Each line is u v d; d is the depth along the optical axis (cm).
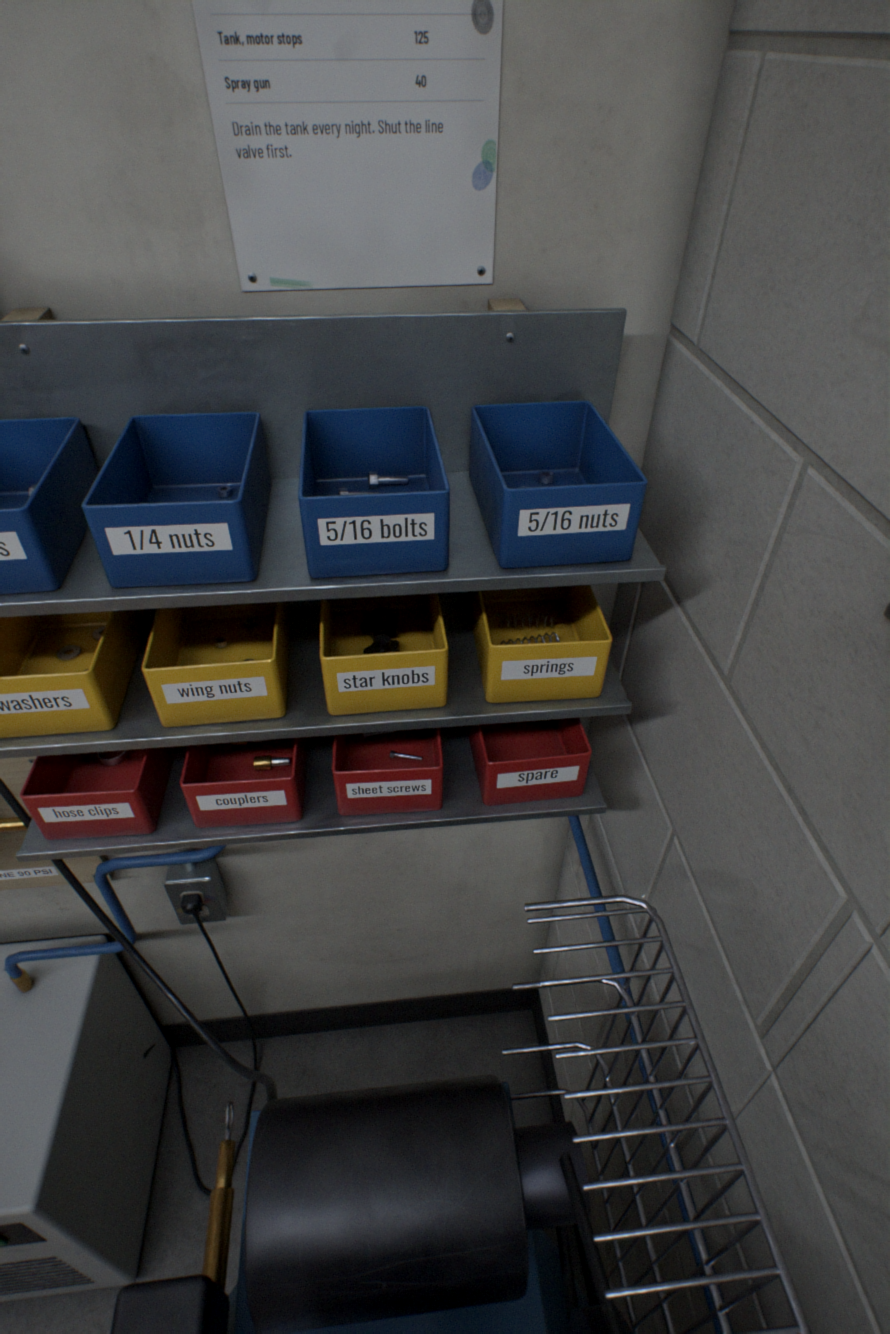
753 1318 63.7
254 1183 52.6
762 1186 60.5
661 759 76.7
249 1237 50.9
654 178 60.0
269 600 55.5
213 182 57.0
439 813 77.0
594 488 54.0
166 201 57.4
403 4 51.3
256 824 75.6
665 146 58.7
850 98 41.6
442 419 67.0
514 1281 52.1
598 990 107.3
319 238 60.1
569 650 64.3
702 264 60.6
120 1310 52.2
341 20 51.5
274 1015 150.3
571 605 77.2
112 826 73.1
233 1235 130.9
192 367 61.7
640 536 61.9
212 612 76.4
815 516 47.4
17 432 62.1
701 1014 70.7
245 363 61.9
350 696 65.0
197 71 52.5
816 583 47.7
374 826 75.3
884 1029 43.8
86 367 60.7
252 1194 52.2
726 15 53.7
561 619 77.2
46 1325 121.6
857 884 45.5
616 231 62.3
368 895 125.6
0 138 53.8
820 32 43.8
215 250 60.0
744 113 52.8
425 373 64.1
